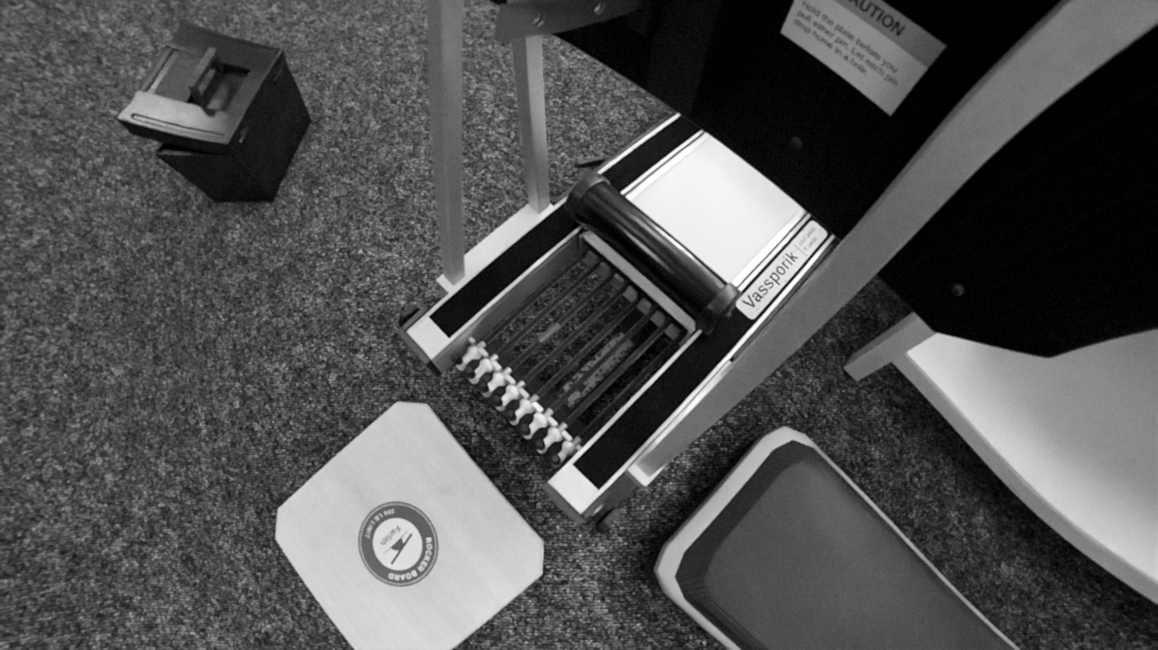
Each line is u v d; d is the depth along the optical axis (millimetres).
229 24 1509
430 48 418
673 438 569
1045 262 270
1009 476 875
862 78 287
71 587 928
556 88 1392
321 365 1115
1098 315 267
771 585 813
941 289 361
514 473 1061
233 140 1000
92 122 1343
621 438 703
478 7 1527
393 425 1014
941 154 193
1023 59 153
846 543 836
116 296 1153
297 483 1030
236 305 1155
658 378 731
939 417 1125
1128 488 844
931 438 1108
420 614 901
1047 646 956
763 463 913
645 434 706
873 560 826
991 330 341
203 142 970
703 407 486
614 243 708
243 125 1024
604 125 1350
